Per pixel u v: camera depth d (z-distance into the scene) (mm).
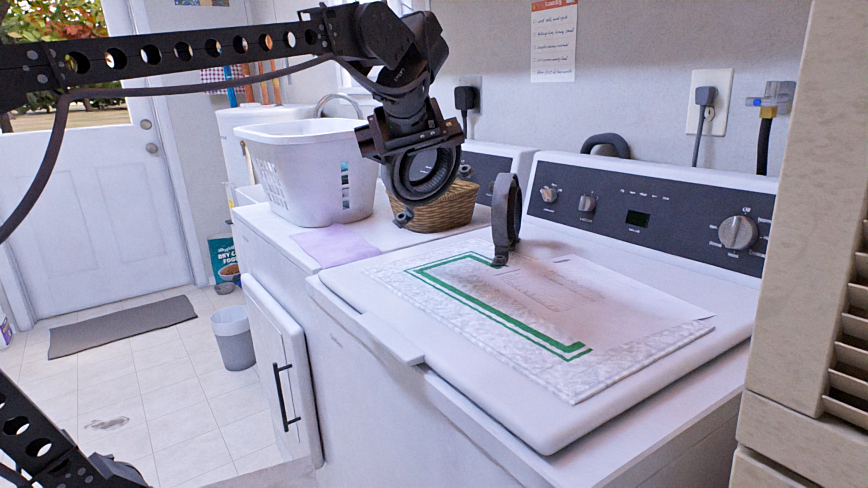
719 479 623
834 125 316
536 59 1324
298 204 1282
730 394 584
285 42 545
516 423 519
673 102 1048
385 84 635
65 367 2525
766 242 822
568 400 536
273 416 1781
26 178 2854
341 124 1557
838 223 326
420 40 636
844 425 360
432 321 730
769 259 365
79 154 2951
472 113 1587
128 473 491
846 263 328
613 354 616
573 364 600
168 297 3281
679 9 997
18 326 2909
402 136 713
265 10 2944
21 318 2907
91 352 2653
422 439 708
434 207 1184
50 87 379
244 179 2357
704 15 961
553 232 1087
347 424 988
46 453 420
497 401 549
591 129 1231
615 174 1052
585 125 1243
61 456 426
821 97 319
